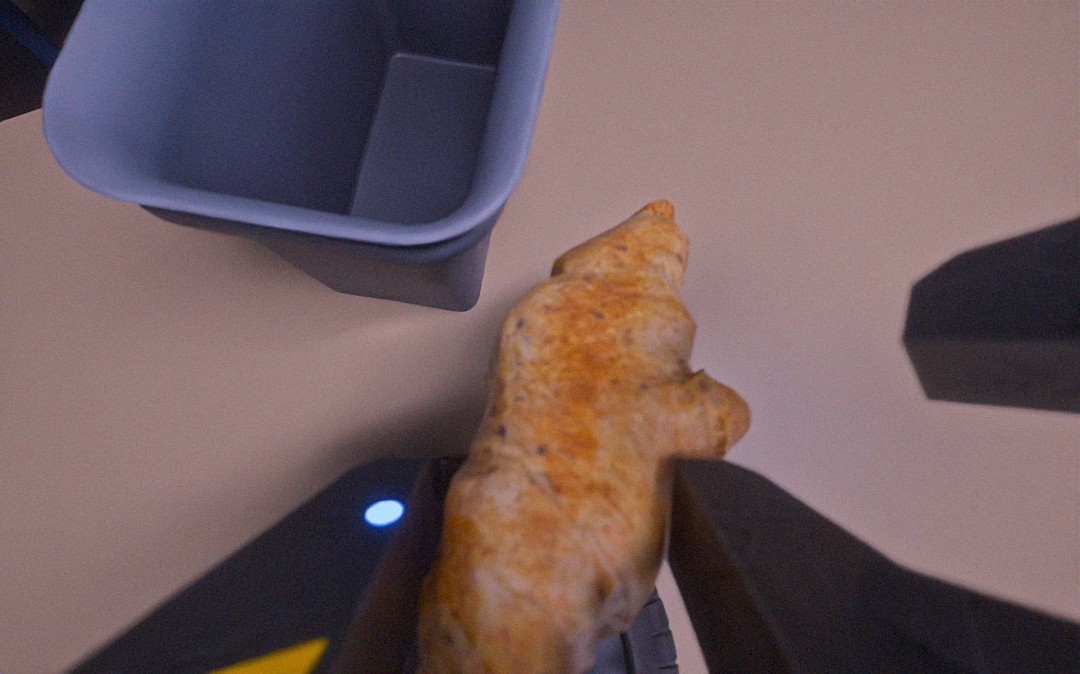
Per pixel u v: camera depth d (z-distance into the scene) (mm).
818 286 271
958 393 77
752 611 60
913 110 301
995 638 50
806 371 259
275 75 189
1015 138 299
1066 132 302
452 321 259
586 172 283
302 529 74
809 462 248
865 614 57
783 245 277
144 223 266
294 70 199
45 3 1042
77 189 270
